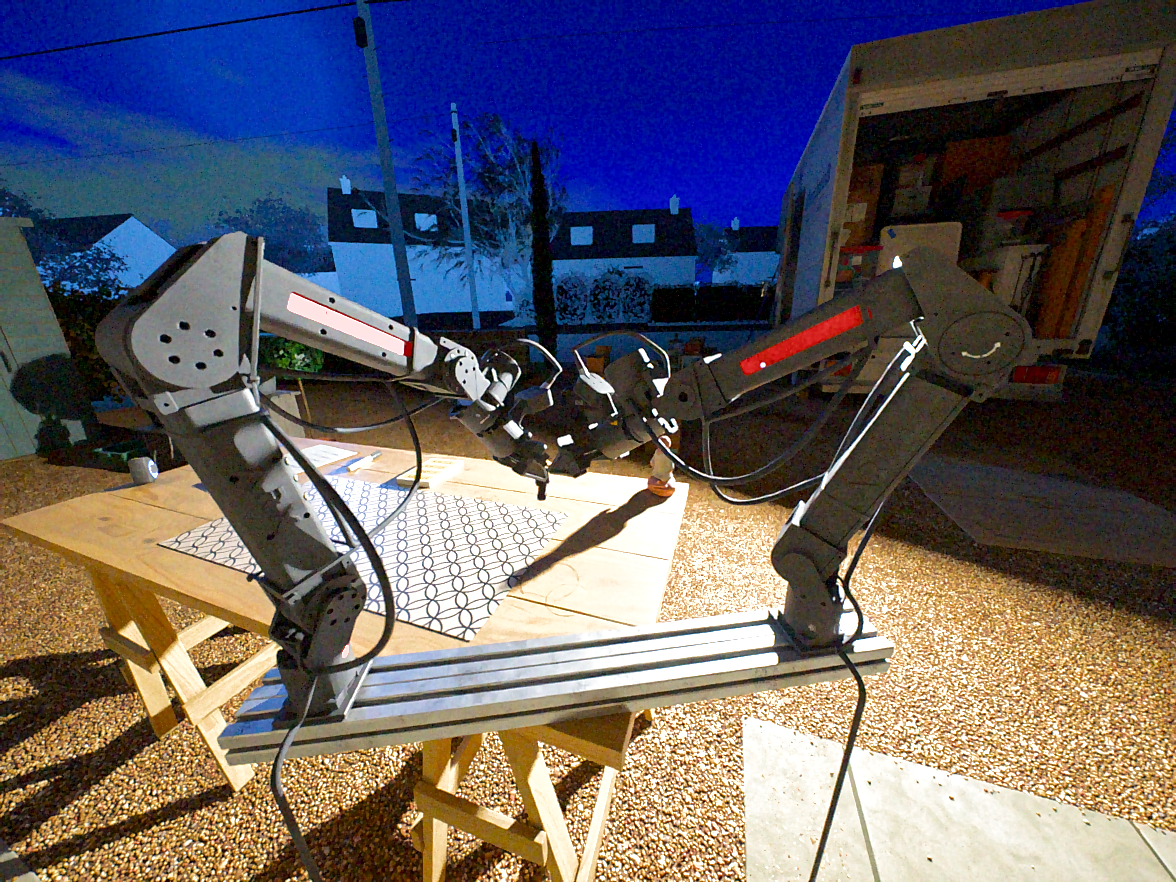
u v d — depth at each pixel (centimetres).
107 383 563.9
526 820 92.6
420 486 99.1
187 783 100.1
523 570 65.6
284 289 31.1
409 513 85.4
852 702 118.1
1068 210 345.7
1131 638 136.9
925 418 33.2
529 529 78.0
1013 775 97.6
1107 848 83.0
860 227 365.2
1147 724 107.8
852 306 34.3
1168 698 114.7
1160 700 114.5
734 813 92.5
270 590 35.7
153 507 90.7
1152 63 271.3
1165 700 114.5
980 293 28.2
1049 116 379.9
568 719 41.0
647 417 48.9
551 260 780.8
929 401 32.8
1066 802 91.6
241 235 27.0
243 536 32.9
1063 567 175.1
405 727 39.2
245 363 29.3
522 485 98.4
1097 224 308.7
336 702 38.0
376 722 37.8
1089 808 90.6
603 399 55.8
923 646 136.5
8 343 340.3
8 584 179.7
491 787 99.1
